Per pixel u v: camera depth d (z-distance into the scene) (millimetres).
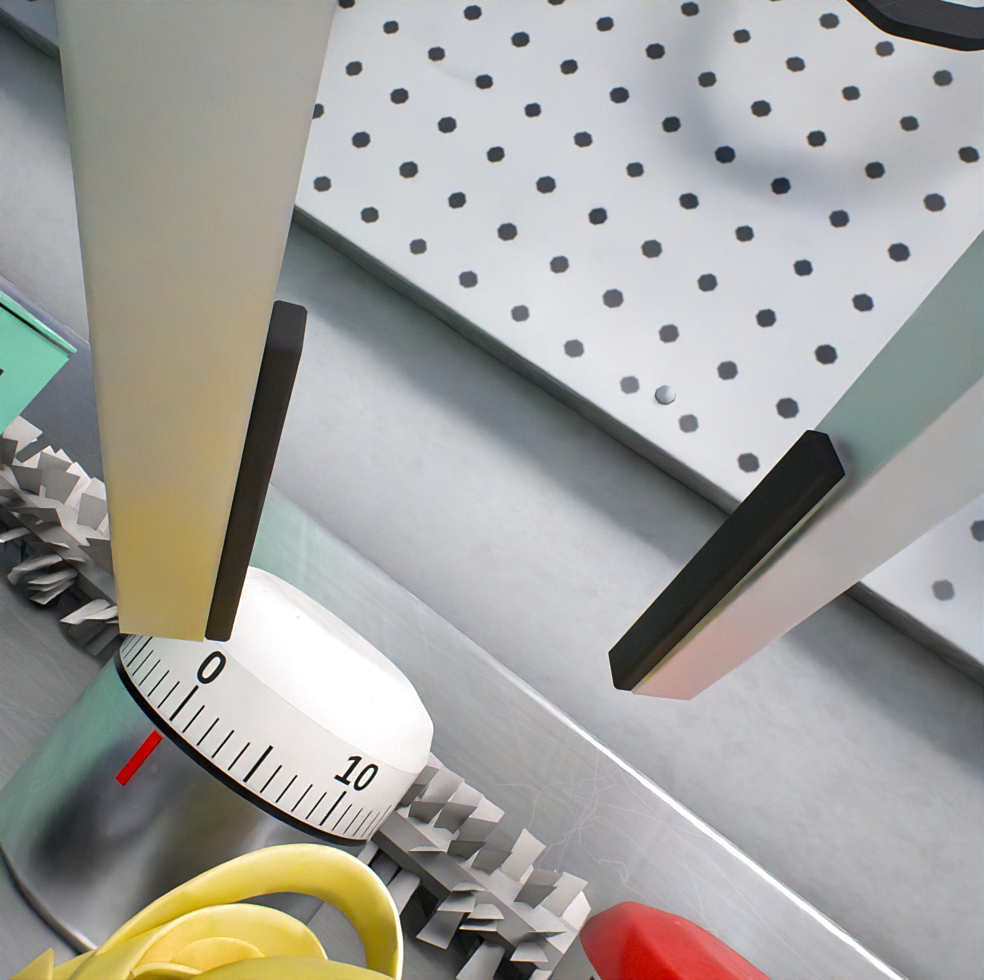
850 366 304
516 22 356
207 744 137
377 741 146
